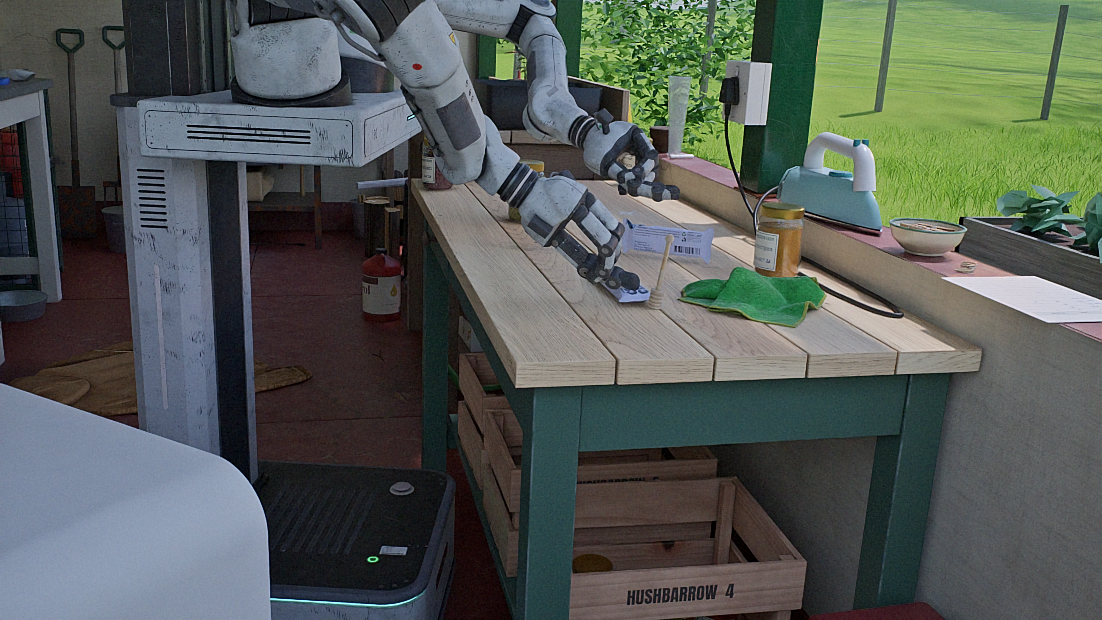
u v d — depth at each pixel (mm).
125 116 1497
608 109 2853
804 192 1771
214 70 1606
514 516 1820
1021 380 1214
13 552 517
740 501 1750
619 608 1475
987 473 1280
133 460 627
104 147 5189
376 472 2019
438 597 1813
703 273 1606
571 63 3662
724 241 1865
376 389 3195
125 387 3058
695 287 1448
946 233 1439
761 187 1958
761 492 1948
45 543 529
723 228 1990
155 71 1492
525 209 1339
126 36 1493
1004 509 1249
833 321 1365
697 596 1495
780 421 1275
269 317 3905
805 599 1777
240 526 613
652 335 1264
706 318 1351
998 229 5435
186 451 644
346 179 5512
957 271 1387
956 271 1393
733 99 1928
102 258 4704
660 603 1486
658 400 1227
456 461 2696
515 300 1396
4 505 564
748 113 1901
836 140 1729
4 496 574
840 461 1646
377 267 3847
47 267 3924
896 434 1322
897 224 1534
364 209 4912
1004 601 1253
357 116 1371
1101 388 1090
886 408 1307
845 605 1640
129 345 3428
